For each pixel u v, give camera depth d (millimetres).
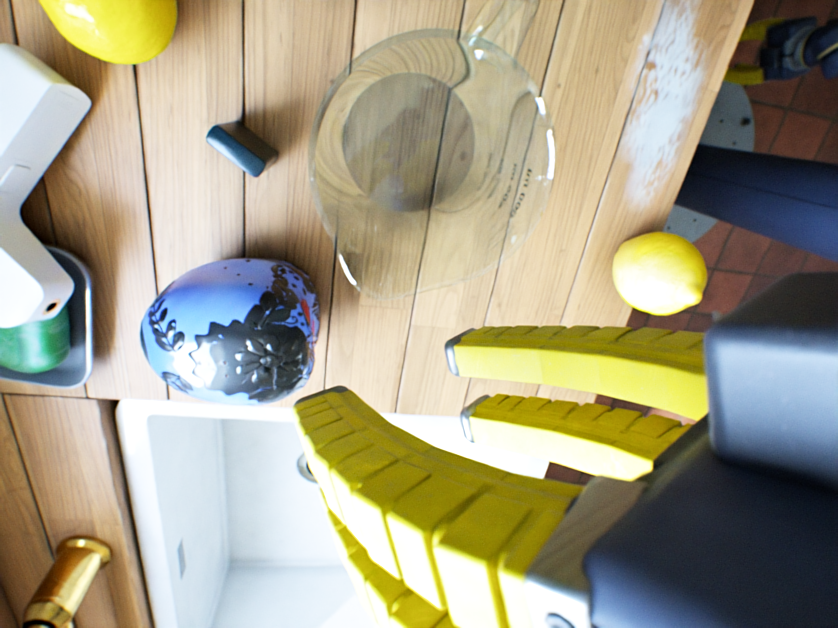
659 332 133
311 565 898
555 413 164
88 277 331
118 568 508
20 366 340
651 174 373
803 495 55
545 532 65
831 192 730
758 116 1263
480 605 65
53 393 397
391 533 78
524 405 176
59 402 402
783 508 54
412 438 106
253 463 764
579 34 319
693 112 353
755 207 864
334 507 105
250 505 808
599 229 390
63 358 353
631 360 123
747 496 57
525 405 176
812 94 1253
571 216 381
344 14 296
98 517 469
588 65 329
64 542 473
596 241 395
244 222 352
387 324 407
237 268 305
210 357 275
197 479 635
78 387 397
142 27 237
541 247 391
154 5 236
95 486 450
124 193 329
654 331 135
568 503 71
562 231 386
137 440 454
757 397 58
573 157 358
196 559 664
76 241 340
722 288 1517
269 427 734
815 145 1324
